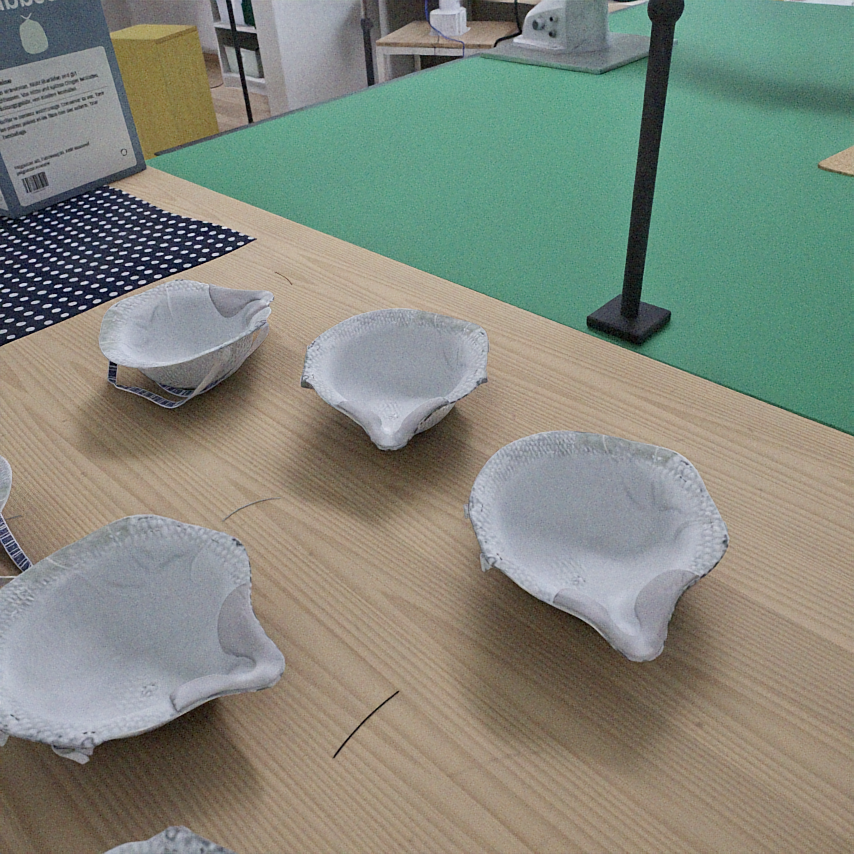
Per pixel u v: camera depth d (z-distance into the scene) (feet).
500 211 3.293
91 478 1.648
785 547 1.386
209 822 1.047
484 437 1.687
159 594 1.291
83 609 1.258
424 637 1.272
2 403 1.898
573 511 1.427
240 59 11.540
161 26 11.497
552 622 1.282
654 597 1.151
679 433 1.662
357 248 2.515
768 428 1.659
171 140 11.575
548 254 2.931
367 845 1.012
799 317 2.464
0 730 0.990
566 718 1.142
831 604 1.280
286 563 1.421
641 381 1.825
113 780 1.102
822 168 3.478
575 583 1.335
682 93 4.589
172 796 1.079
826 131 3.900
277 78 10.893
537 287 2.723
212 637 1.235
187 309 2.010
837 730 1.103
